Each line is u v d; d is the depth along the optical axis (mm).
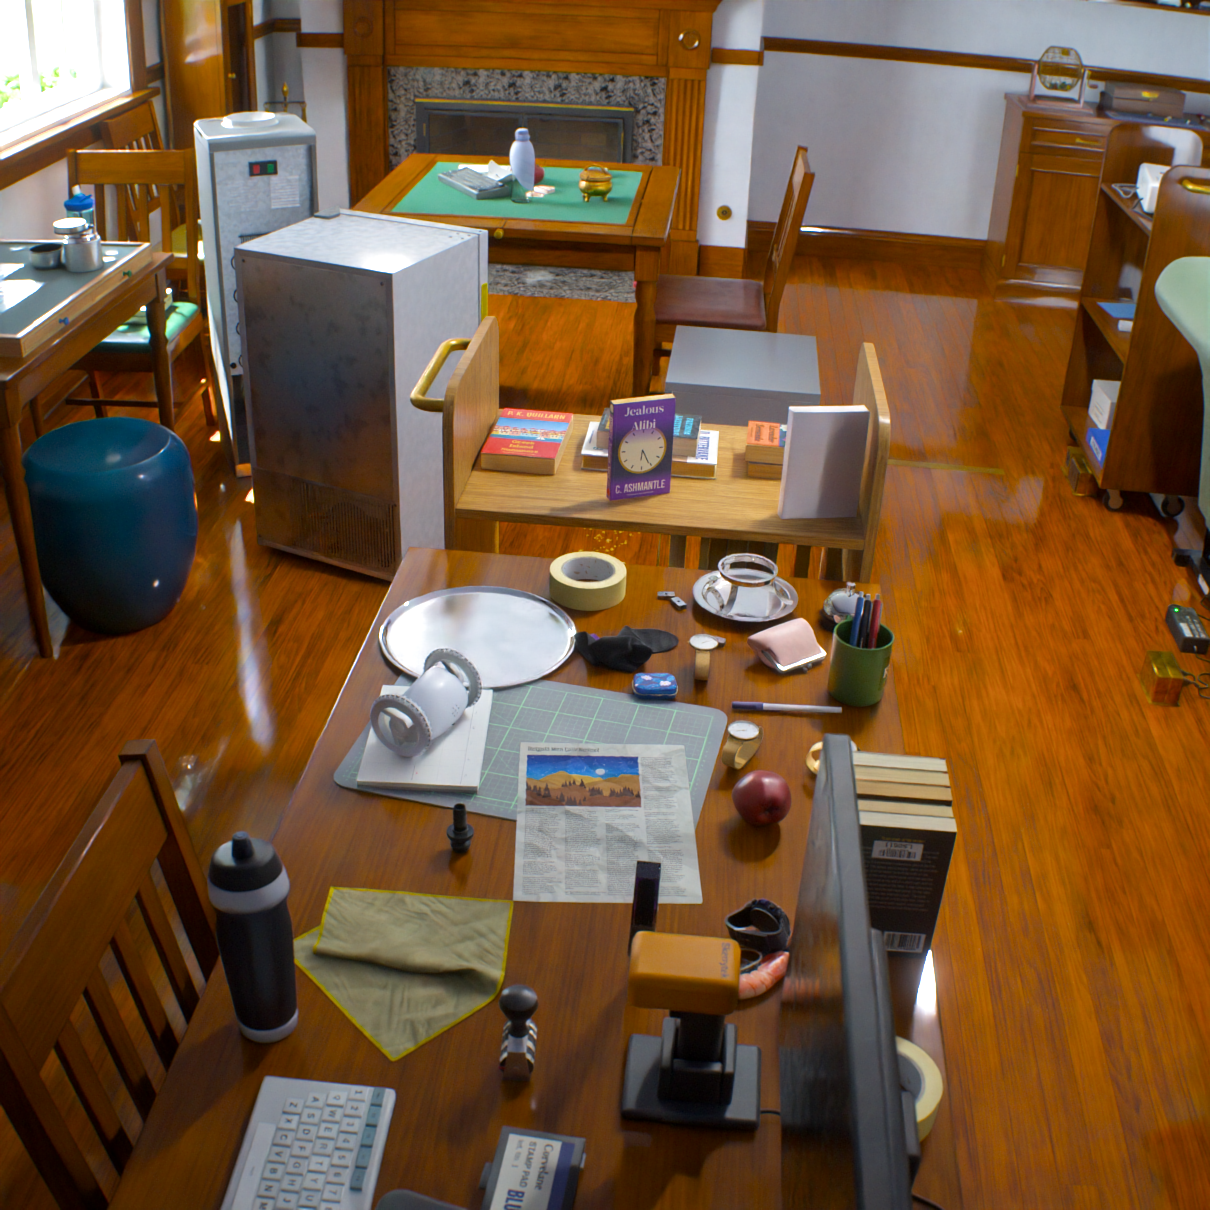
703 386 3728
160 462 3209
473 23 5684
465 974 1407
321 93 5927
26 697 3133
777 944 1430
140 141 4769
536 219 4024
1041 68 5985
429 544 3692
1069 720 3198
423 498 3600
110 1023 1345
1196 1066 2273
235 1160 1194
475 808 1648
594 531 3954
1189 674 3309
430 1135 1232
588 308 5710
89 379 4423
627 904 1515
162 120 5149
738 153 5879
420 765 1698
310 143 3775
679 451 2394
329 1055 1309
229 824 2775
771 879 1557
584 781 1699
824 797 1019
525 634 1996
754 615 2055
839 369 5189
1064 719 3201
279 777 2917
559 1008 1377
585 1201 1175
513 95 5840
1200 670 3408
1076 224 5888
